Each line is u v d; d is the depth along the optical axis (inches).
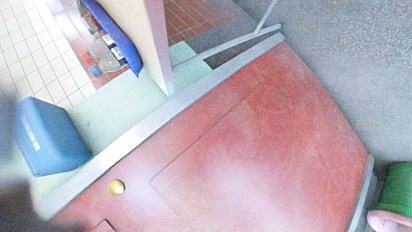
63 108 12.34
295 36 21.09
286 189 15.03
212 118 15.45
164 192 12.10
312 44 19.68
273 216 13.78
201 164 13.64
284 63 20.84
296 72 21.06
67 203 9.67
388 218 13.02
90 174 10.55
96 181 10.98
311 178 16.32
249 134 15.74
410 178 14.25
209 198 12.89
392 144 17.19
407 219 11.22
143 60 11.89
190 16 20.98
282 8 19.39
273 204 14.17
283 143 16.58
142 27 6.14
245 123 15.99
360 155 20.84
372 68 14.65
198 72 18.18
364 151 21.52
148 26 5.51
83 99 13.72
